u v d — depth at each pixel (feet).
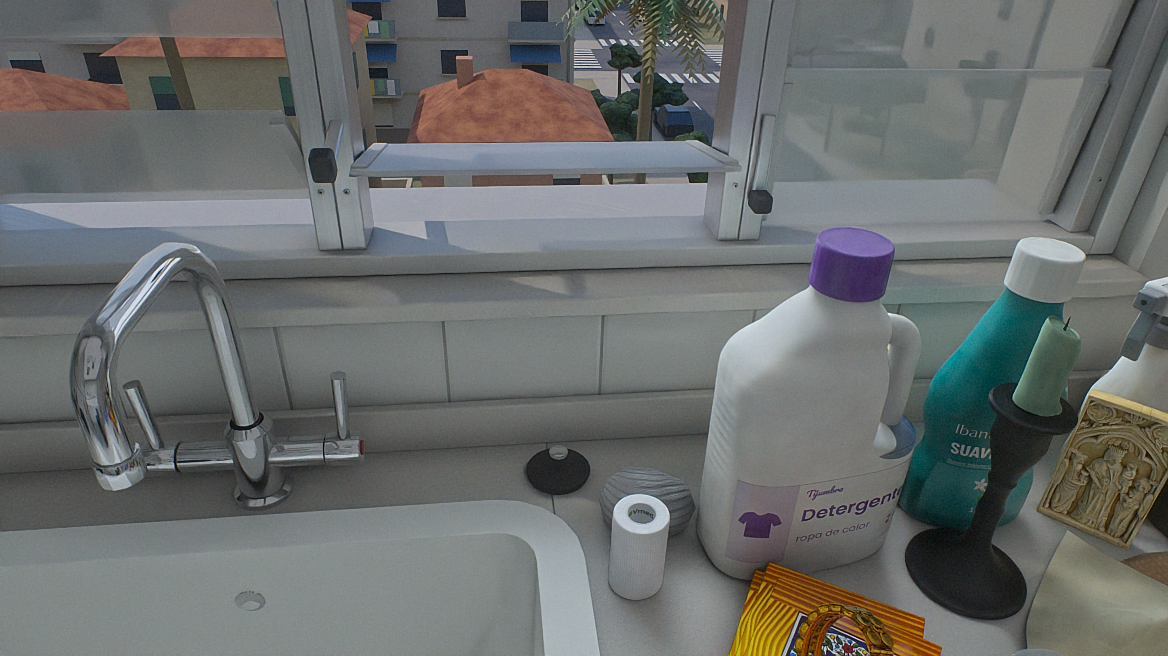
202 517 2.197
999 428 1.832
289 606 2.160
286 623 2.191
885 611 1.867
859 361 1.755
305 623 2.200
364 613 2.210
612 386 2.503
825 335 1.726
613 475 2.178
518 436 2.496
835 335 1.723
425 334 2.314
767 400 1.742
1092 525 2.240
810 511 1.935
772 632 1.769
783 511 1.914
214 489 2.296
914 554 2.127
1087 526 2.251
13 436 2.259
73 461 2.331
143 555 2.013
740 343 1.838
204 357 2.261
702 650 1.869
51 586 2.019
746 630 1.808
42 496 2.250
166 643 2.170
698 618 1.950
